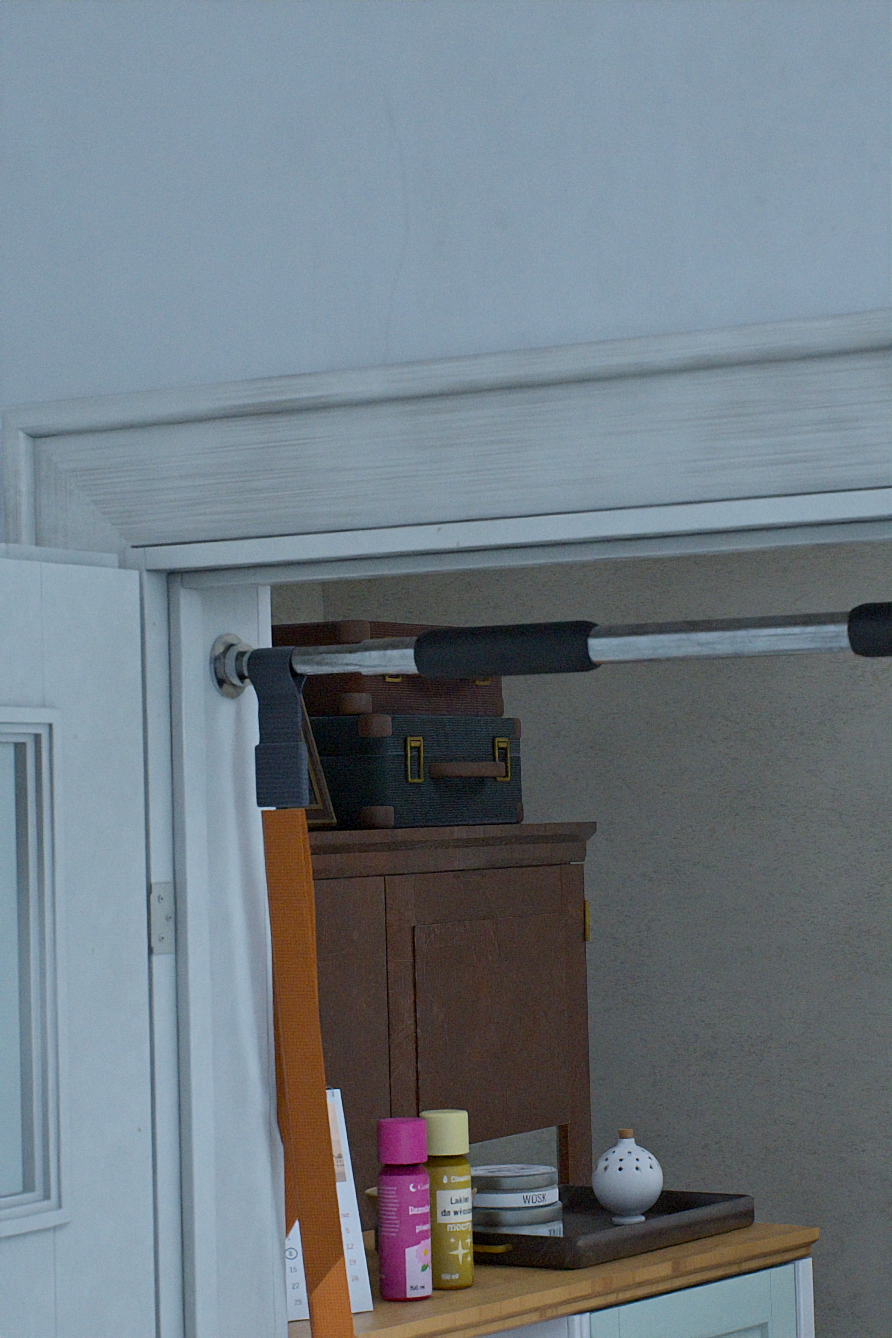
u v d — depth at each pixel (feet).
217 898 8.024
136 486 7.881
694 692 16.035
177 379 7.899
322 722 14.511
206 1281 7.828
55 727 7.321
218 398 7.712
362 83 7.645
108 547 7.919
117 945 7.533
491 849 14.654
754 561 15.886
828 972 15.621
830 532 6.989
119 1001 7.530
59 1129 7.272
